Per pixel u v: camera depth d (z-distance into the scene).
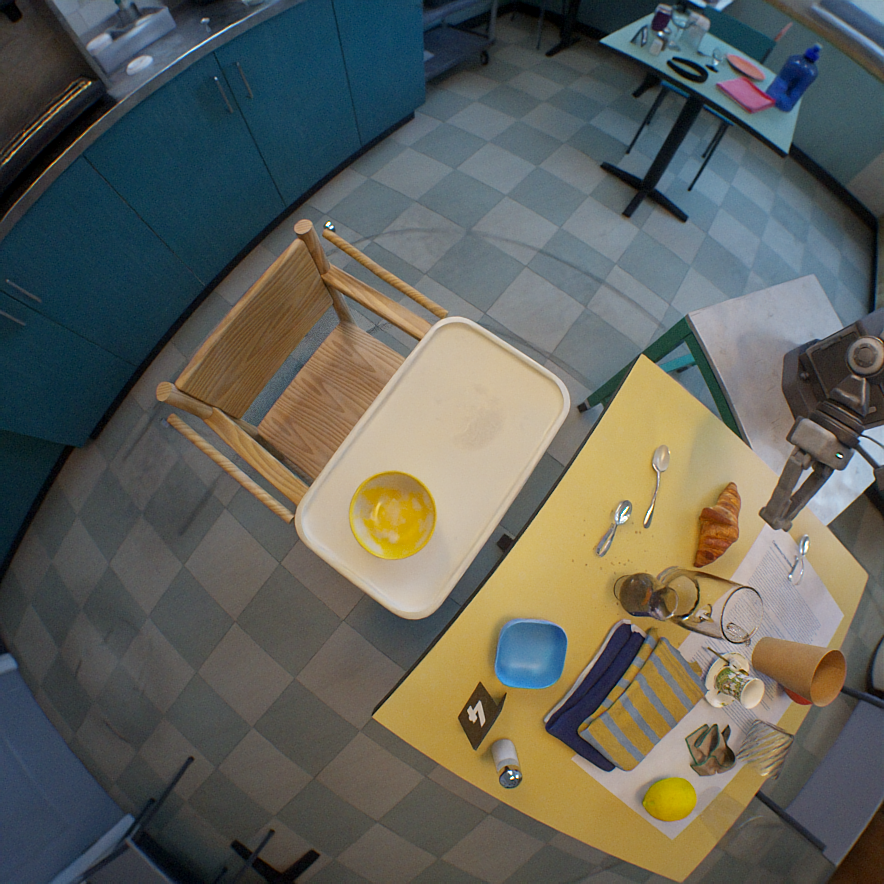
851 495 0.564
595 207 1.560
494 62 1.877
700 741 0.441
